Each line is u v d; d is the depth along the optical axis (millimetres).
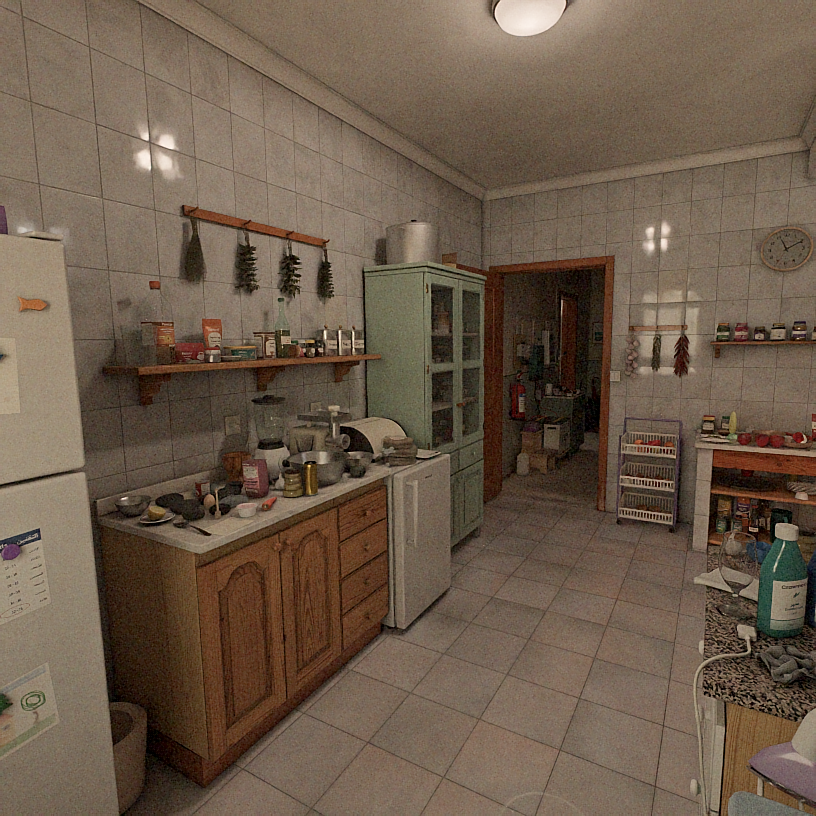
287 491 2070
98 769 1223
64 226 1745
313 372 2869
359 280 3190
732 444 3463
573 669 2362
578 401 6704
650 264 4106
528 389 6233
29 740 1092
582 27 2253
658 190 4018
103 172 1845
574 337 8167
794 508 3816
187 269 2128
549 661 2423
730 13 2169
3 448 1024
